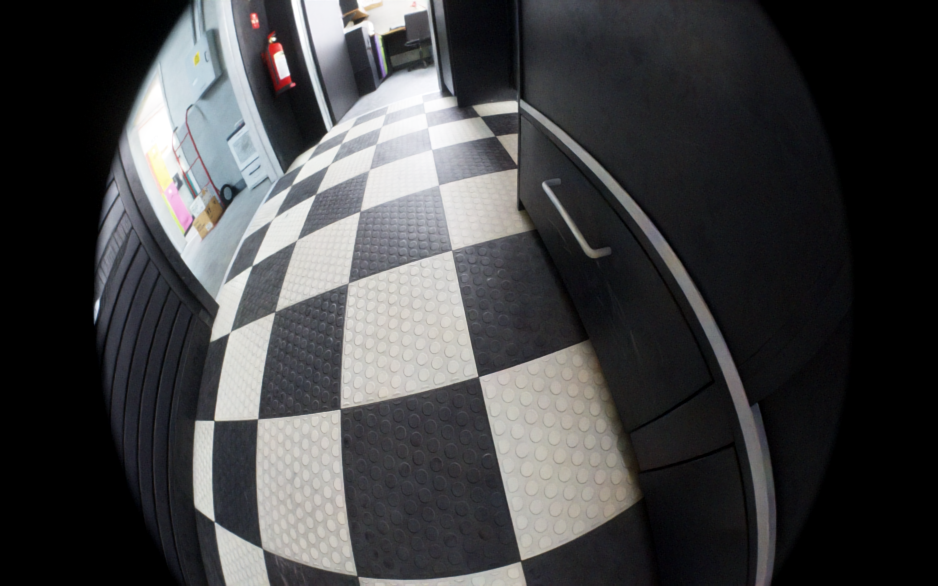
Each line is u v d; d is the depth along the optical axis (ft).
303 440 1.268
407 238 2.166
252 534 0.797
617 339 1.043
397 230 2.247
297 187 3.409
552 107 1.129
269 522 0.901
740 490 0.271
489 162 2.779
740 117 0.215
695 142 0.402
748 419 0.308
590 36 0.610
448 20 2.840
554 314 1.623
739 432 0.336
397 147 3.409
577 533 0.918
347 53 5.770
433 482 1.149
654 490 0.755
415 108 4.659
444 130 3.554
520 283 1.783
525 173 1.787
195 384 1.376
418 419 1.343
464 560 0.909
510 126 3.425
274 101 3.328
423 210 2.368
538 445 1.209
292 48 2.991
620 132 0.711
